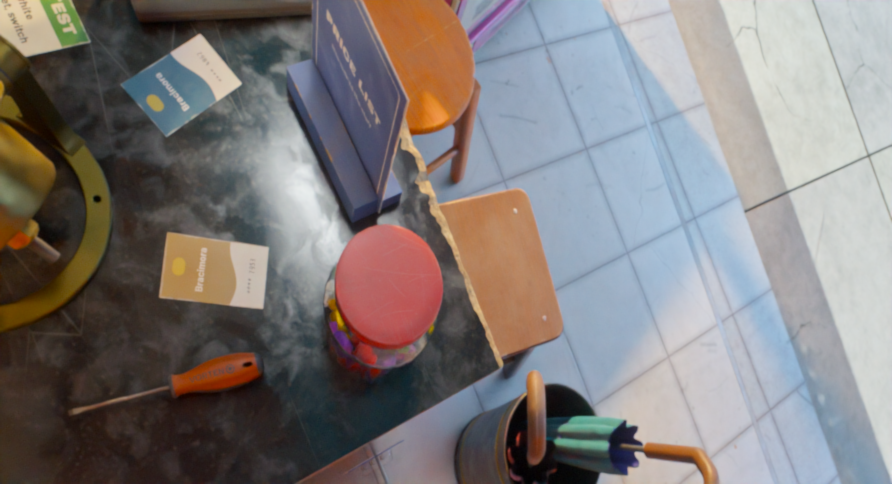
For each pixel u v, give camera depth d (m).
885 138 2.735
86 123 0.555
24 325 0.509
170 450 0.542
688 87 2.235
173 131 0.584
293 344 0.602
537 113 1.921
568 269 1.878
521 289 1.306
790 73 2.510
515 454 1.282
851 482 2.280
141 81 0.579
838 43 2.693
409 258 0.518
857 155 2.622
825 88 2.599
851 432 2.324
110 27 0.576
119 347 0.538
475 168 1.792
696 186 2.172
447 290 0.683
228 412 0.567
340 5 0.507
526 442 1.262
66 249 0.533
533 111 1.915
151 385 0.544
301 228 0.623
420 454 1.585
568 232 1.900
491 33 1.785
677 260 2.078
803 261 2.359
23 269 0.517
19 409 0.501
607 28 2.107
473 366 0.683
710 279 2.130
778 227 2.328
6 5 0.542
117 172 0.559
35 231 0.478
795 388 2.228
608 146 2.025
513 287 1.298
